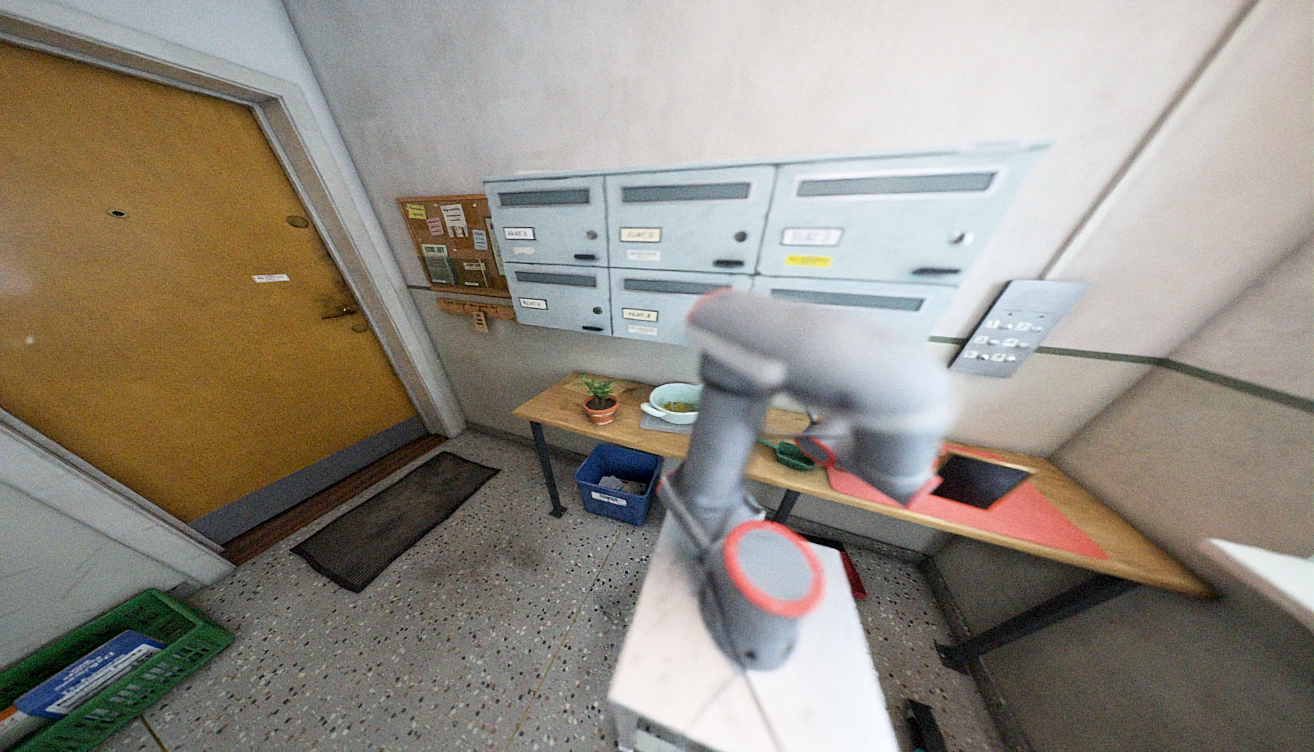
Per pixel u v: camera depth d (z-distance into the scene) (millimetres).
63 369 779
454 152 924
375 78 891
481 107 825
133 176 807
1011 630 700
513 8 685
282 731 701
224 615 912
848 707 359
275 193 1039
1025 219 571
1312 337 447
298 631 879
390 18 790
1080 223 549
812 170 459
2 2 573
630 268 664
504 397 1535
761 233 527
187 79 808
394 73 863
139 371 878
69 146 728
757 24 564
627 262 646
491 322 1271
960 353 704
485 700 755
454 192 1000
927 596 1001
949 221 434
